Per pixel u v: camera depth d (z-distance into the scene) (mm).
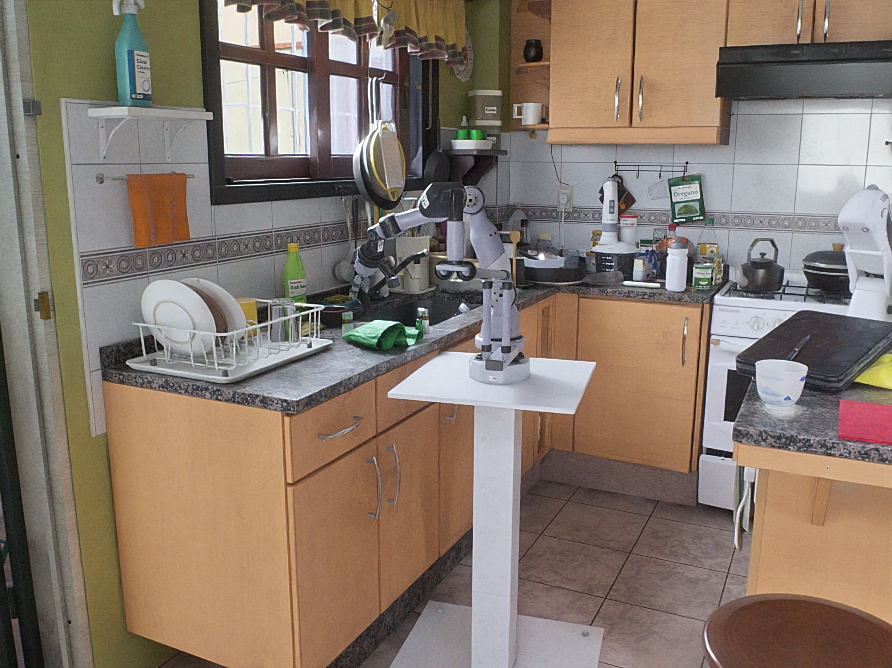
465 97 3541
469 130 3330
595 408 3190
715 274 3136
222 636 1865
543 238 3632
